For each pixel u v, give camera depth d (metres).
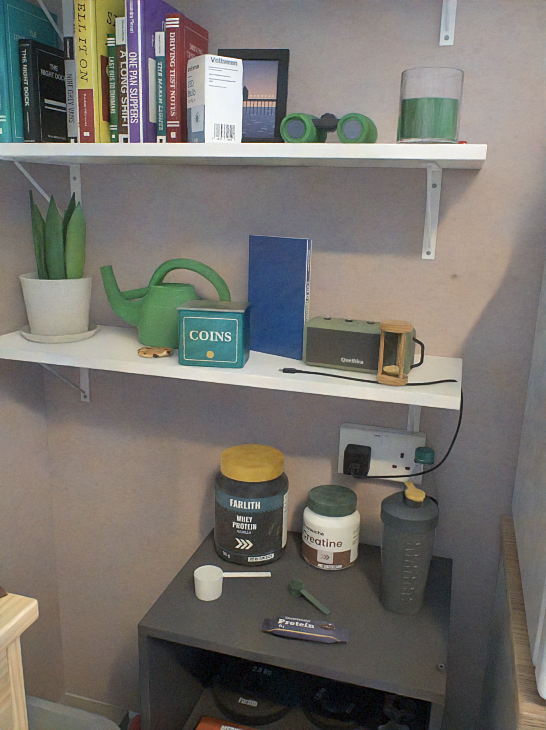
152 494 1.312
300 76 1.035
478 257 1.022
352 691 1.202
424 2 0.958
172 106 0.973
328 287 1.104
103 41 0.981
